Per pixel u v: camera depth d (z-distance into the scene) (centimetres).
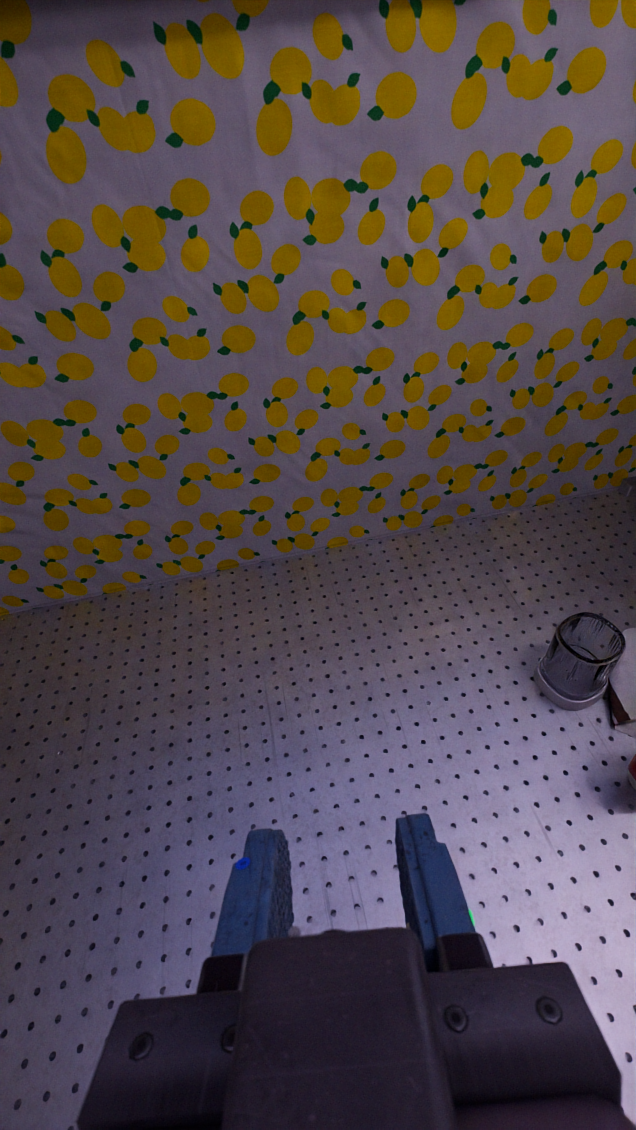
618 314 68.3
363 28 44.2
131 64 42.9
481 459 81.4
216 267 54.8
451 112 49.5
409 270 59.0
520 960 45.8
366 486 80.5
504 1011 9.2
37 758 64.7
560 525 87.8
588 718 61.7
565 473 87.4
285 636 75.3
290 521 82.4
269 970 8.3
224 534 81.5
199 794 59.4
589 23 47.0
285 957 8.5
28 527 73.1
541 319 66.6
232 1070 7.1
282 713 66.1
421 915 12.0
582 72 49.4
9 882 54.4
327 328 61.8
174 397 64.0
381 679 68.9
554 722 61.8
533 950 46.2
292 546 86.5
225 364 62.4
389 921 48.8
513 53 47.4
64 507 72.0
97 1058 43.7
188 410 65.6
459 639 72.0
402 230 55.9
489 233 58.0
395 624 75.0
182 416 66.0
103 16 40.8
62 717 68.7
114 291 54.5
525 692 65.0
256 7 42.1
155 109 45.2
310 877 52.1
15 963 49.1
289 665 71.4
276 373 64.5
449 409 73.5
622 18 47.2
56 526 74.0
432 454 78.7
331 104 47.3
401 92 47.7
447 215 55.8
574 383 74.7
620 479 91.3
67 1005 46.5
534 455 83.1
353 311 61.0
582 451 84.6
